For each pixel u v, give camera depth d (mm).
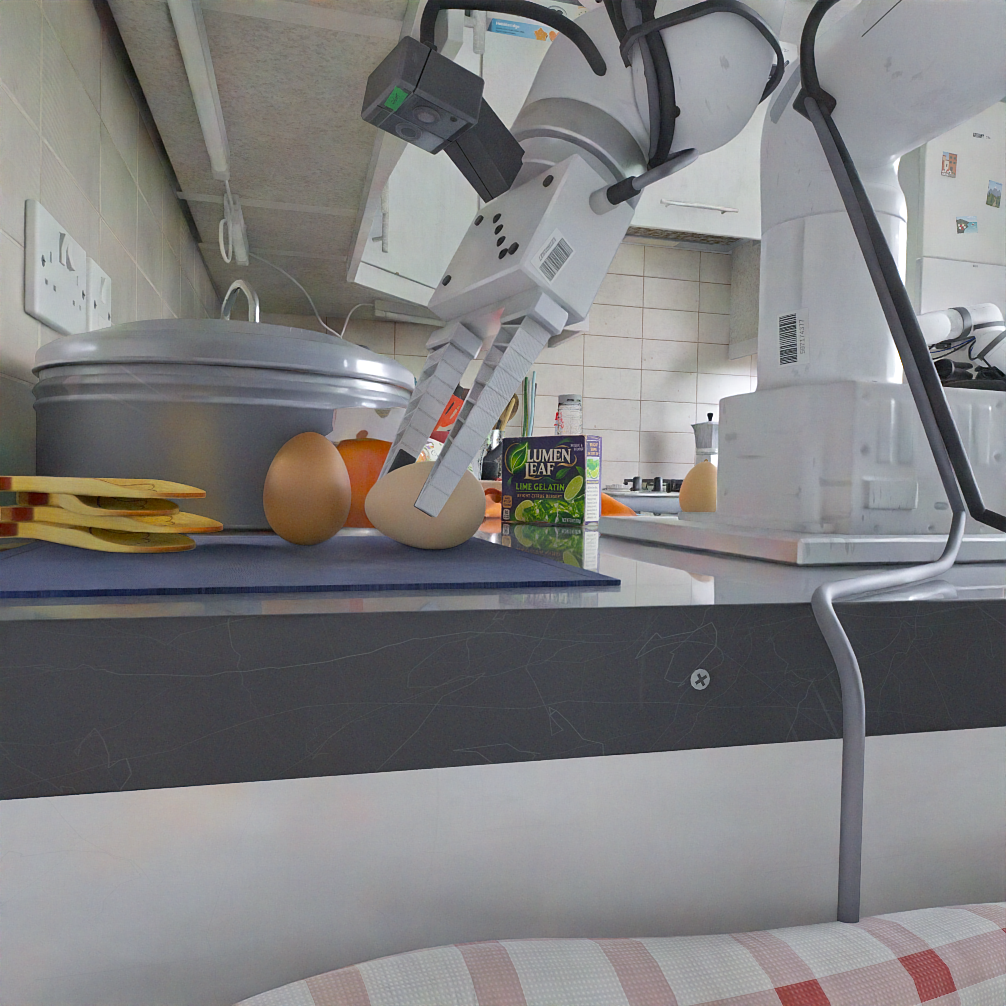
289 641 198
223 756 195
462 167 396
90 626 186
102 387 490
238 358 490
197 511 488
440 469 344
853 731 206
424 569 293
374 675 204
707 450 2462
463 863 215
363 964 180
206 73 852
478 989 173
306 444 368
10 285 574
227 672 195
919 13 357
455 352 410
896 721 245
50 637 184
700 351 2640
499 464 2350
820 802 244
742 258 2588
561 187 362
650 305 2589
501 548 388
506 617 212
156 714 191
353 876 208
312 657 200
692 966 184
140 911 195
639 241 2544
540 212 363
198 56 808
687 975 181
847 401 388
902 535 392
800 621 236
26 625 183
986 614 253
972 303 2524
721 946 192
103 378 489
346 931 208
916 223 2503
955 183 2495
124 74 972
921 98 380
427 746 208
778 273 457
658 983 179
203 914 199
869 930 200
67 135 709
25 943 189
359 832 208
